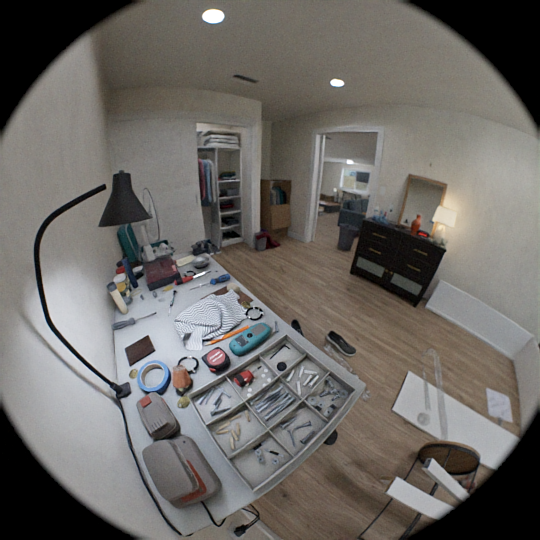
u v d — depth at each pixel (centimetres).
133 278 69.1
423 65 39.7
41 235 12.3
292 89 138.2
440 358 100.6
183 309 62.8
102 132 71.8
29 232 13.7
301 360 46.2
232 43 58.0
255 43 60.1
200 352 47.1
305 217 303.4
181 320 55.0
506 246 77.2
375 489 33.6
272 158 311.3
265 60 83.4
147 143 127.0
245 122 183.2
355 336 136.4
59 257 25.9
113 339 47.3
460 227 121.0
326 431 28.1
